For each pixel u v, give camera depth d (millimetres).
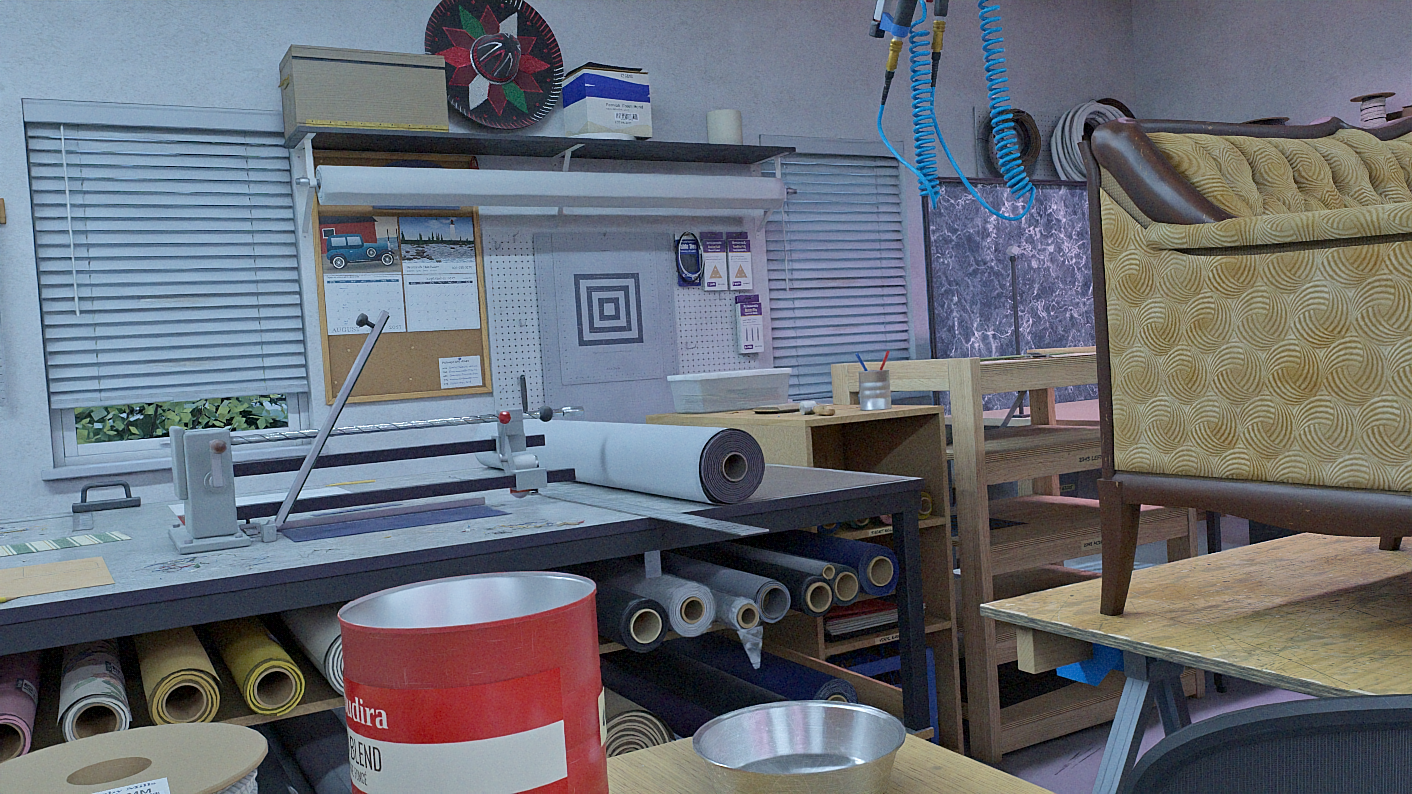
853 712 840
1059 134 5725
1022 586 3684
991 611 1855
